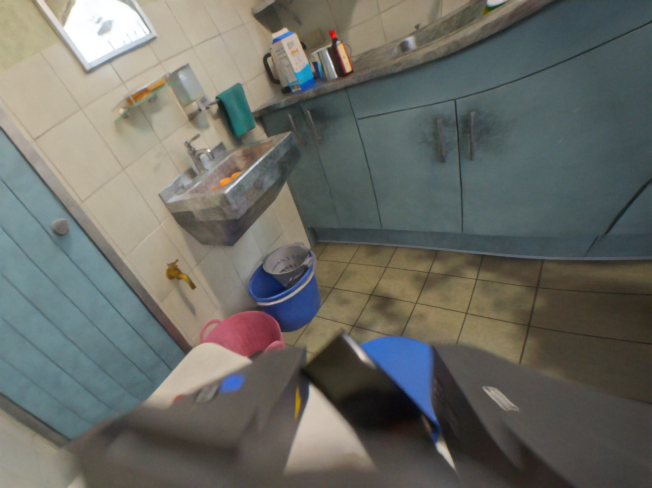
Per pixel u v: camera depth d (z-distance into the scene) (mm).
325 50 892
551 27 527
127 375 1185
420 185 981
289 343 1321
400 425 82
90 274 1021
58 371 1026
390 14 939
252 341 1365
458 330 883
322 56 913
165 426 69
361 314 1196
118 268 1059
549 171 652
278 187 1062
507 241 884
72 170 929
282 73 1143
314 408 333
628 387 556
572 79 549
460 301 943
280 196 1486
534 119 610
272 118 1258
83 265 1001
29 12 731
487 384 60
